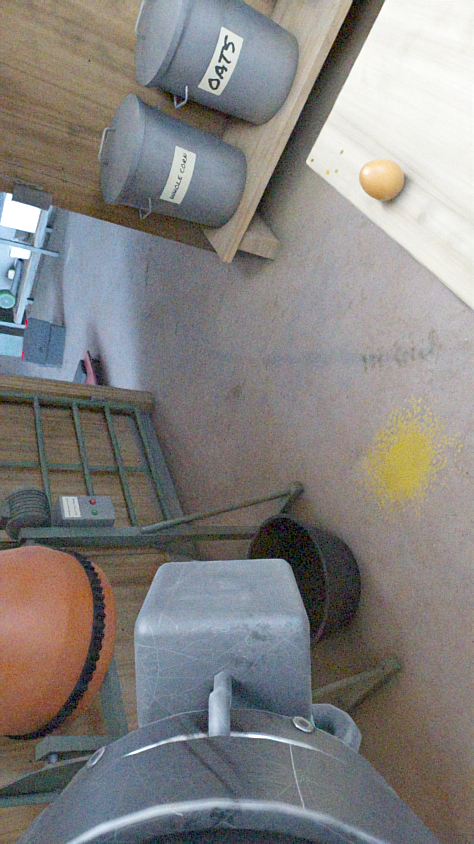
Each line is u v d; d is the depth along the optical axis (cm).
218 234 232.8
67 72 204.7
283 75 193.3
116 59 207.2
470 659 142.6
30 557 142.6
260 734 8.0
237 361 255.8
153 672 9.8
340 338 197.4
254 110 201.1
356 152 72.9
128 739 8.4
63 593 136.5
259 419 235.7
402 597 162.9
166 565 12.9
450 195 59.3
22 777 113.5
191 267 307.7
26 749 177.2
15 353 686.7
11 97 204.0
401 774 156.8
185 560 263.6
